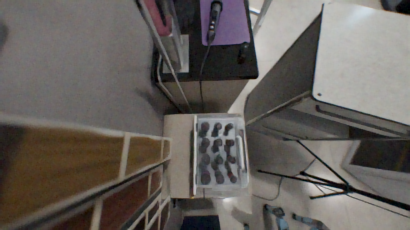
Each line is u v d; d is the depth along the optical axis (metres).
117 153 0.194
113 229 0.222
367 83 0.350
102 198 0.202
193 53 0.475
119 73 0.308
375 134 0.487
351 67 0.363
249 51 0.472
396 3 0.661
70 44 0.197
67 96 0.190
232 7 0.524
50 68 0.170
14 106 0.137
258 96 0.884
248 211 1.029
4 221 0.085
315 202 1.035
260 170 1.072
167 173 0.557
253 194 1.059
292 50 0.581
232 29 0.495
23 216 0.095
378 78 0.353
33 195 0.099
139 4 0.406
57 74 0.178
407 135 0.369
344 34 0.392
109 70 0.276
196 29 0.503
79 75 0.209
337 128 0.587
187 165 0.564
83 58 0.217
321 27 0.401
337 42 0.385
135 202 0.293
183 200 1.003
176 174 0.556
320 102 0.348
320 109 0.419
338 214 1.011
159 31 0.304
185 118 0.618
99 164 0.160
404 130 0.382
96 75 0.242
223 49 0.476
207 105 0.825
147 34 0.468
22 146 0.095
